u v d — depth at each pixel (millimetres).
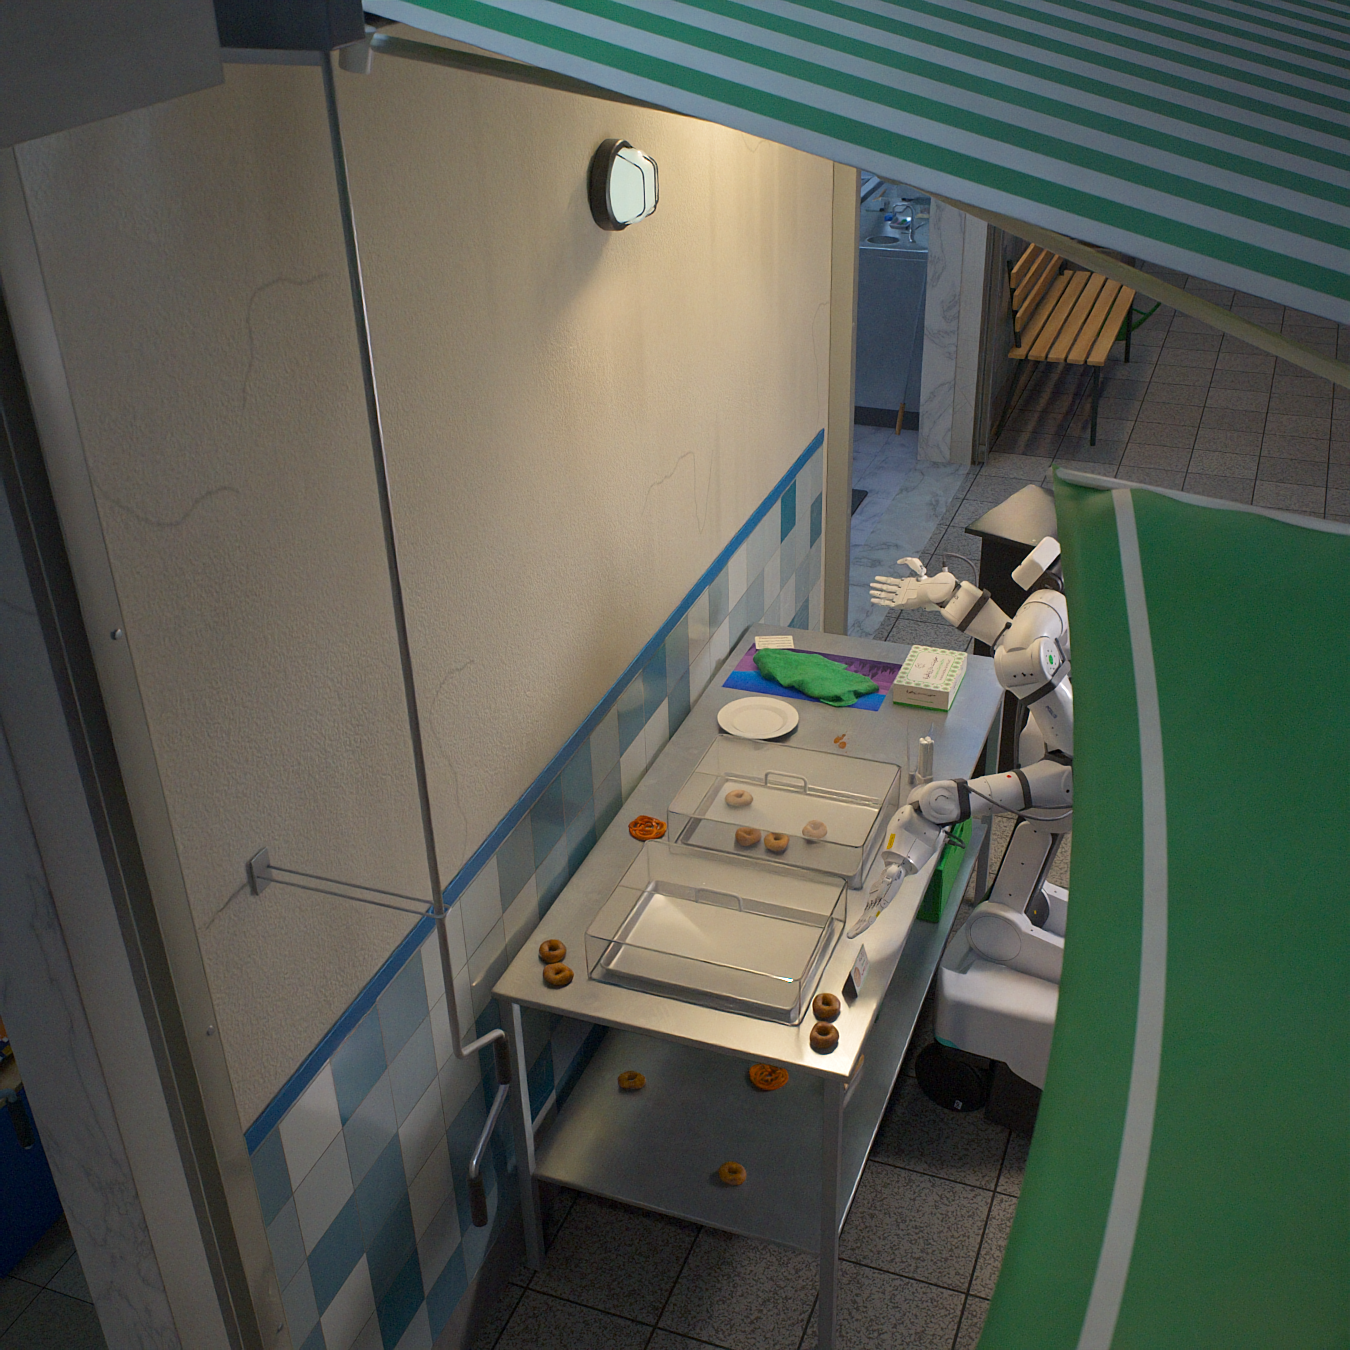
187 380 1963
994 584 4742
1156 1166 1095
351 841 2526
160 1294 2410
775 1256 3497
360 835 2551
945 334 7119
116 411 1851
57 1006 2134
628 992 3062
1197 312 1754
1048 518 4731
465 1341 3285
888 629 6009
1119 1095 1174
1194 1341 938
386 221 2333
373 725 2534
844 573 5093
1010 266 7241
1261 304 9415
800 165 4186
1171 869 1327
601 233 3060
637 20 1962
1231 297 9551
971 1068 3754
